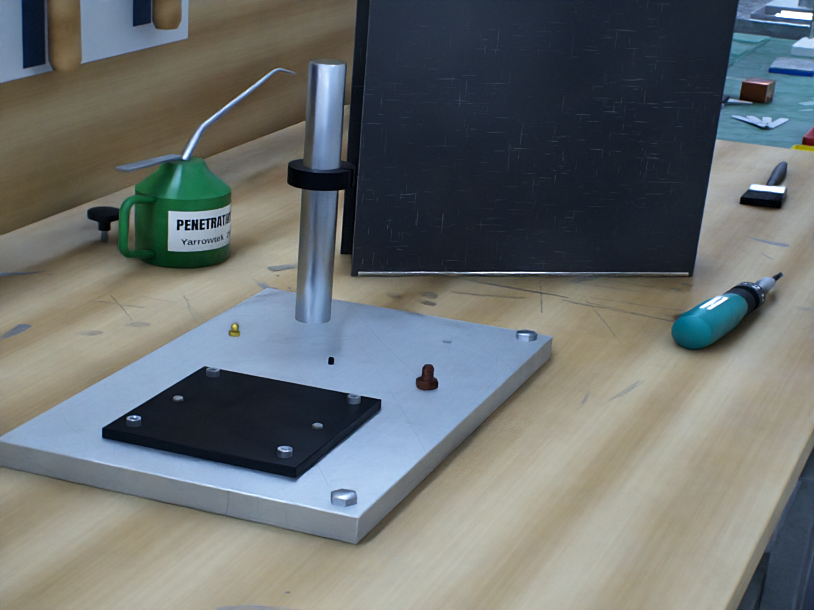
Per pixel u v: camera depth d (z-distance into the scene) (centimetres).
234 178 160.4
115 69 137.7
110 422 95.4
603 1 124.9
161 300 122.9
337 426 95.1
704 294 132.5
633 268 135.6
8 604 77.8
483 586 82.4
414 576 83.0
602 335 121.1
